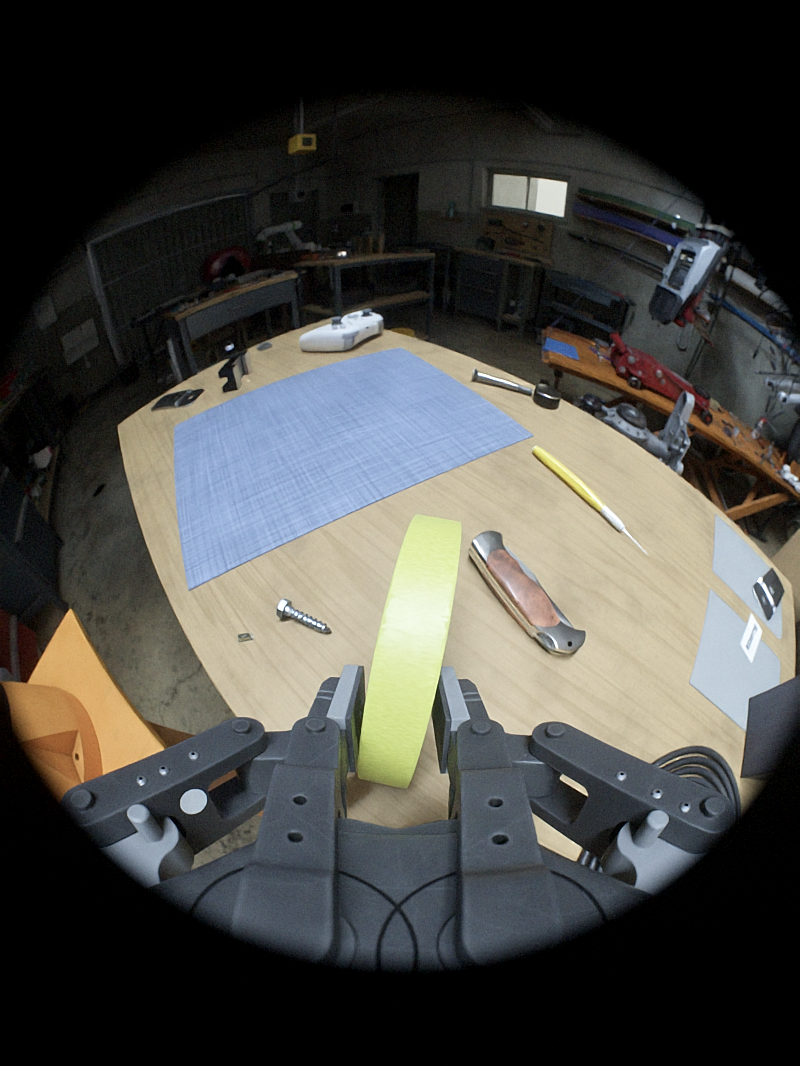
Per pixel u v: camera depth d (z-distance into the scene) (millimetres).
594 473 325
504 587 218
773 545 1311
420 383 422
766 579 223
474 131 1504
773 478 964
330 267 3154
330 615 224
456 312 3186
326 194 3189
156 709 810
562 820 50
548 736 64
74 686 154
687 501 308
